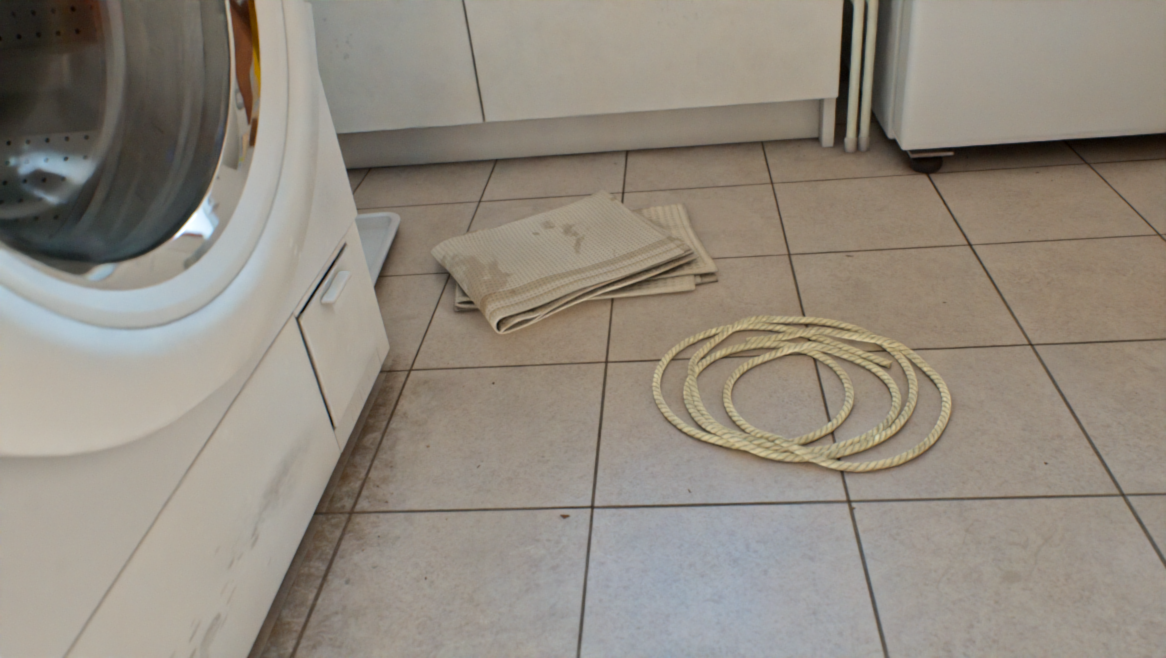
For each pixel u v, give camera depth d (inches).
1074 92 42.87
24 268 14.45
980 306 35.63
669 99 49.10
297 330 27.52
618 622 24.42
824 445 29.62
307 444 27.85
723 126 51.92
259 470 24.74
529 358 35.70
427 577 26.48
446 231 46.38
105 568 17.96
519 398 33.51
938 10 41.23
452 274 39.77
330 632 25.11
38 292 14.38
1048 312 34.81
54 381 14.42
